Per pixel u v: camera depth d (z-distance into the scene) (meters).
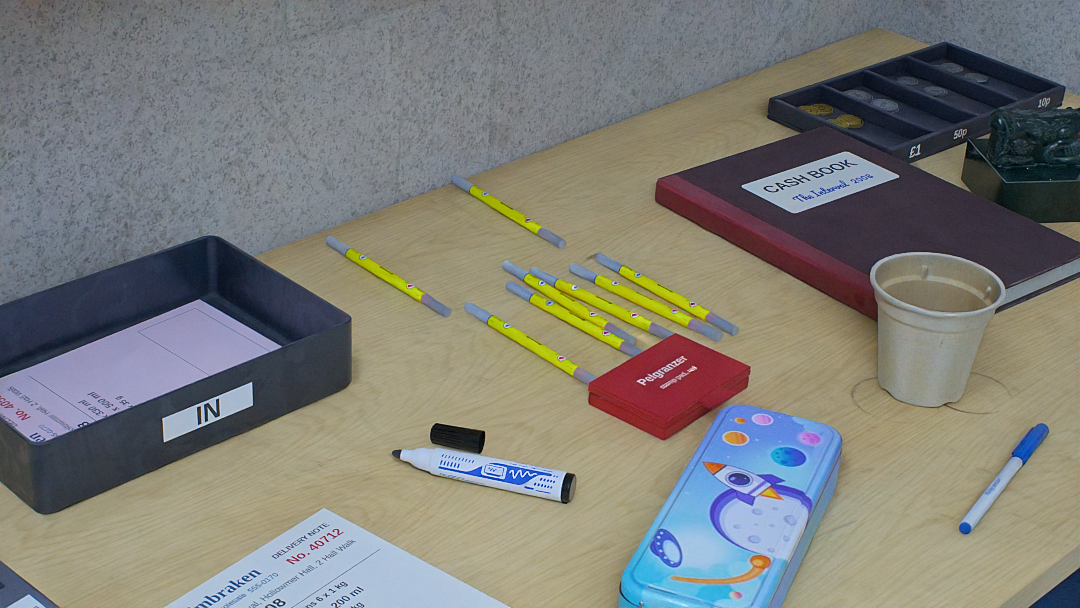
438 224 1.520
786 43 1.889
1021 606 1.136
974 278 1.317
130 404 1.242
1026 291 1.453
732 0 1.795
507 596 1.091
